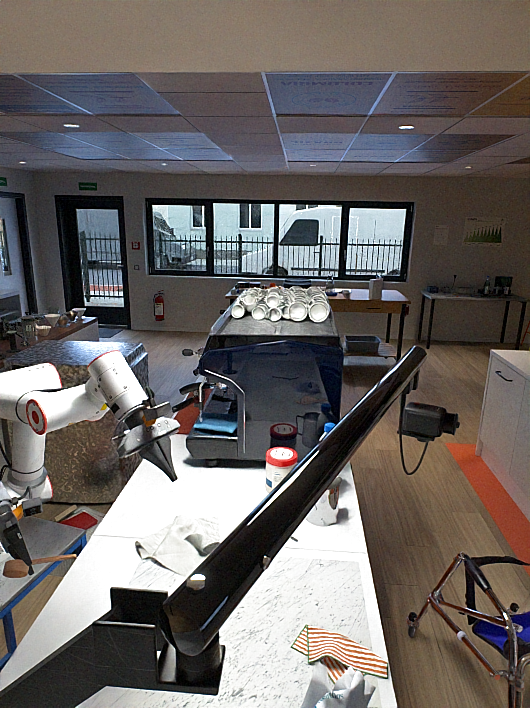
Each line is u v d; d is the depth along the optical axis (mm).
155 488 1690
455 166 5715
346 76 2292
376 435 4208
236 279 7671
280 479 1628
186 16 631
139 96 2740
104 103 2924
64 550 1531
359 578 1277
